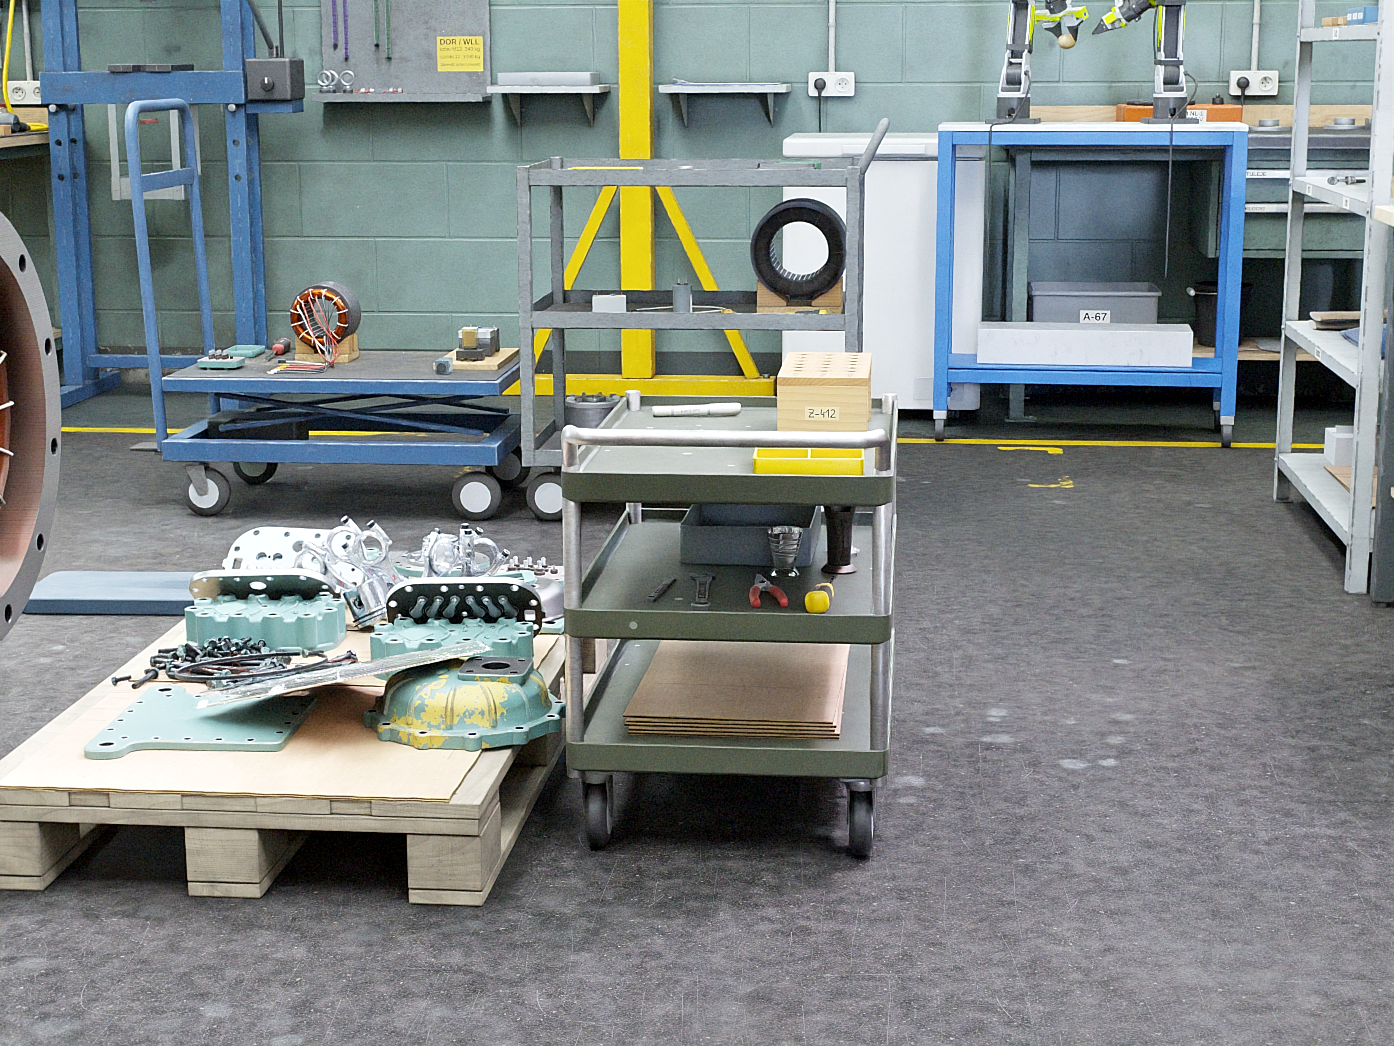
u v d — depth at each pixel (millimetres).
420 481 5850
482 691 3134
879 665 2993
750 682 3334
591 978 2703
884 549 2960
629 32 7030
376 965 2744
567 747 3067
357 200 7402
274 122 7376
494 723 3119
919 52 7116
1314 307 7156
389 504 5553
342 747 3114
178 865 3086
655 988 2673
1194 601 4540
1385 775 3446
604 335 7412
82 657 4154
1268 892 2969
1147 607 4493
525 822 3252
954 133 6227
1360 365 4498
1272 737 3639
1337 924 2860
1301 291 7150
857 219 5077
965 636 4276
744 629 2998
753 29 7154
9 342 1517
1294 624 4355
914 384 6719
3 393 1501
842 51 7140
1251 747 3588
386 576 3773
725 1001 2636
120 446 6393
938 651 4170
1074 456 6170
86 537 5188
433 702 3120
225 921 2886
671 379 7250
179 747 3102
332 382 5279
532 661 3236
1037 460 6112
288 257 7467
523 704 3152
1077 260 7202
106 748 3068
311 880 3028
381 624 3534
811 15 7127
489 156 7327
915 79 7135
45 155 7377
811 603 3058
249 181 7063
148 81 6976
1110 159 6575
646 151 7102
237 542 3956
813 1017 2591
